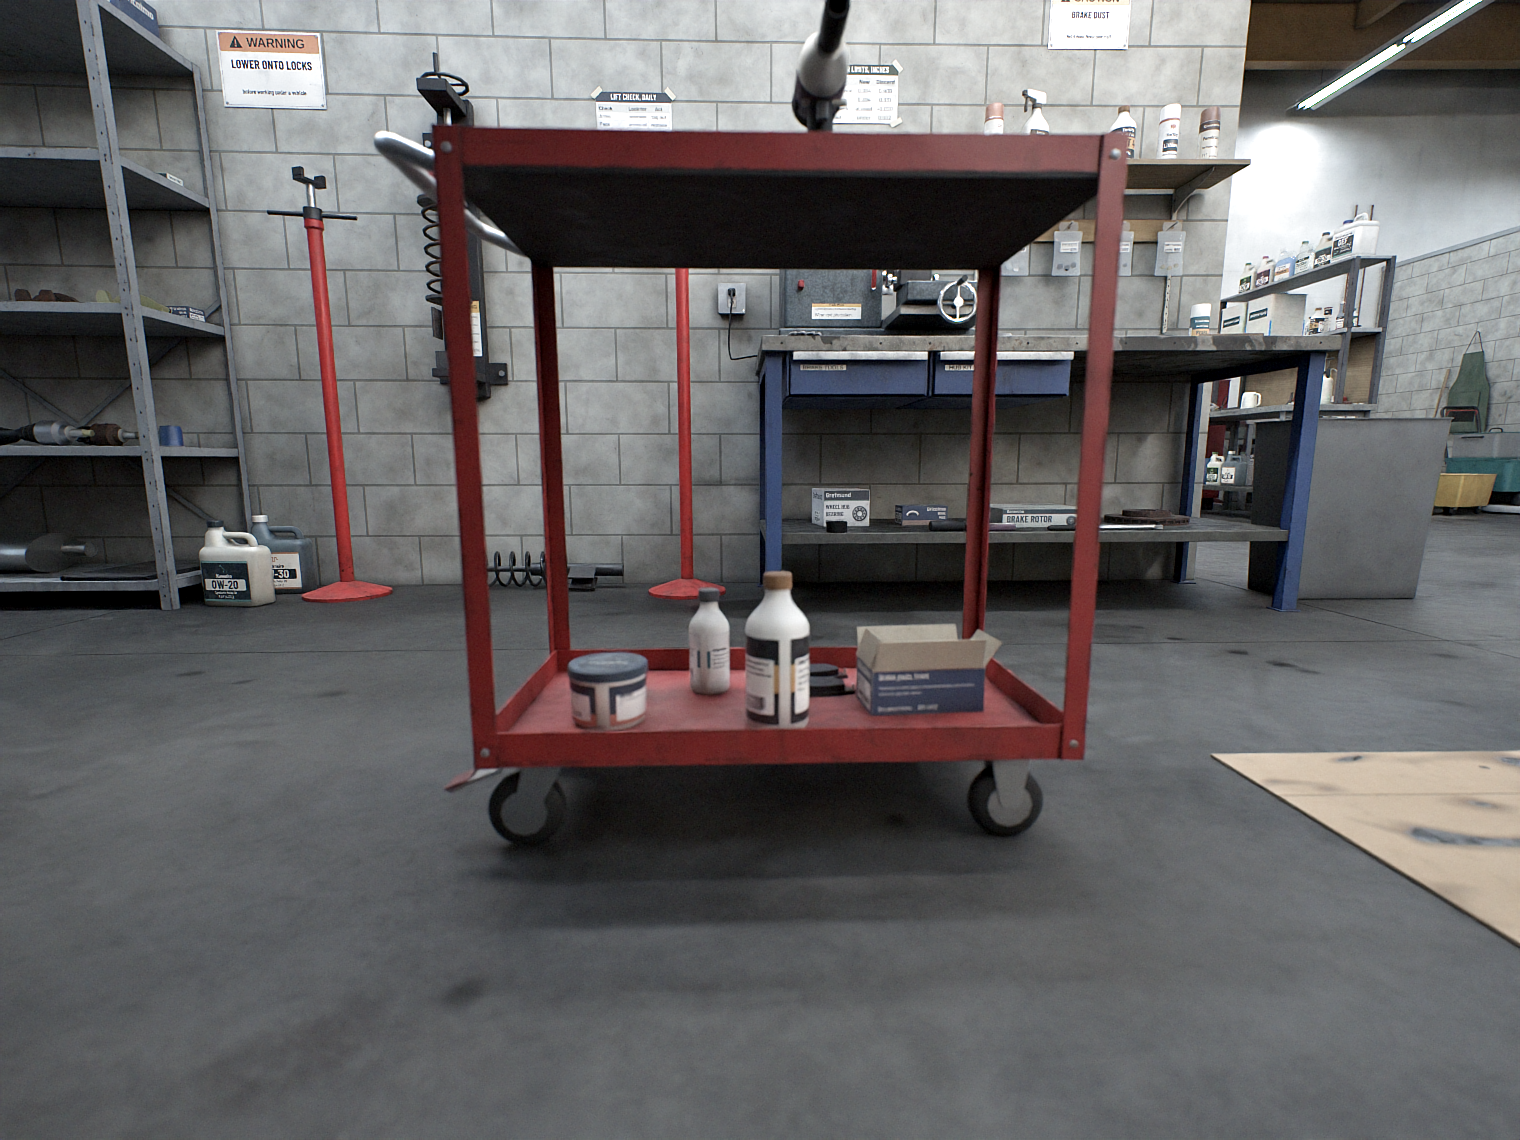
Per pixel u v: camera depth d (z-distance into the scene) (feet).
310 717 4.801
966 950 2.511
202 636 7.022
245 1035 2.160
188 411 9.393
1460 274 24.863
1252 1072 2.024
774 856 3.100
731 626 7.377
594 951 2.508
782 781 3.820
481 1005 2.266
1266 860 3.079
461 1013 2.234
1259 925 2.653
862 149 2.658
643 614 7.960
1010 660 6.114
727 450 9.695
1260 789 3.736
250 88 8.849
